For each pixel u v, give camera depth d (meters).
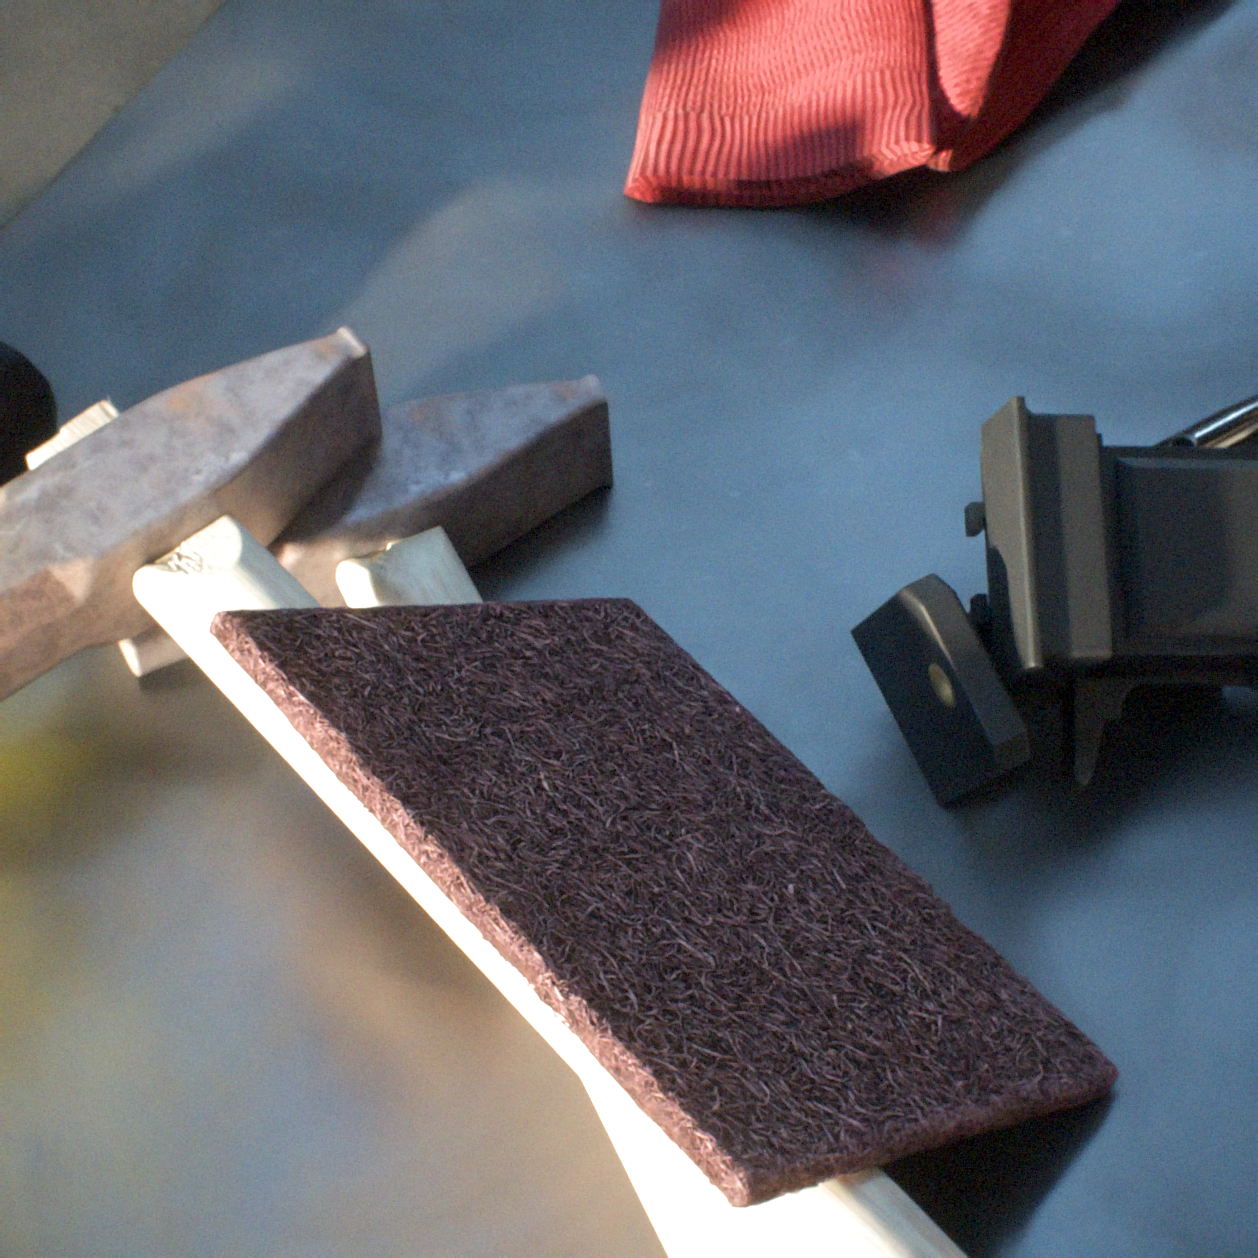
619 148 0.711
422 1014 0.567
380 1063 0.561
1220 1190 0.540
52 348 0.676
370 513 0.606
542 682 0.569
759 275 0.684
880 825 0.590
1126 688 0.580
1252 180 0.697
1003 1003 0.549
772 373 0.665
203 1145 0.552
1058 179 0.700
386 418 0.621
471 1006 0.568
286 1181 0.547
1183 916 0.575
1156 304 0.674
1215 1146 0.545
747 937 0.527
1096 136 0.708
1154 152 0.704
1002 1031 0.540
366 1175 0.547
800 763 0.593
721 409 0.659
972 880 0.582
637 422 0.657
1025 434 0.559
